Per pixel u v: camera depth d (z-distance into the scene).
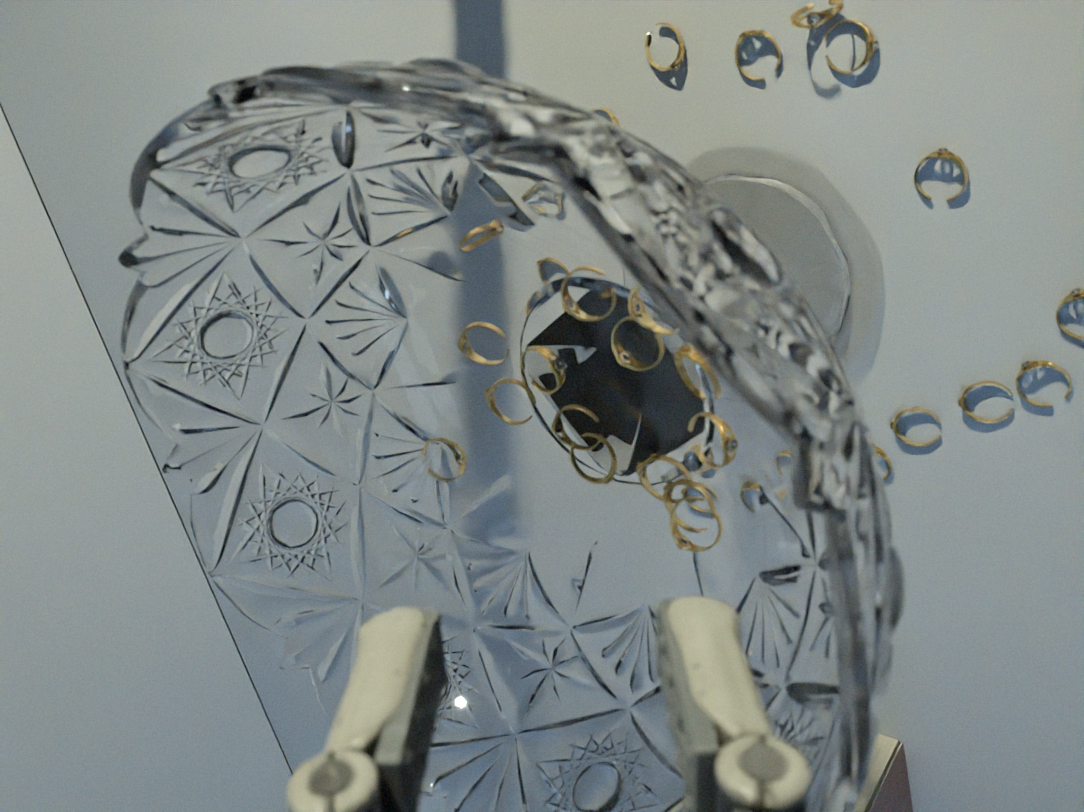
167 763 0.839
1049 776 0.380
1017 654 0.363
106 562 0.776
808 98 0.315
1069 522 0.326
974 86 0.282
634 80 0.352
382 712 0.132
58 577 0.746
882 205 0.316
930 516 0.359
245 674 0.895
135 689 0.807
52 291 0.720
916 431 0.346
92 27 0.559
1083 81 0.264
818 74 0.309
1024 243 0.293
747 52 0.320
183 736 0.849
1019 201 0.289
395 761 0.125
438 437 0.320
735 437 0.252
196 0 0.488
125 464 0.780
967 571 0.360
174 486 0.801
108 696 0.789
